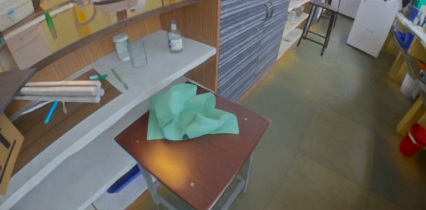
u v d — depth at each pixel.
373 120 1.385
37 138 0.456
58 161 0.429
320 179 1.026
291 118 1.401
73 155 0.715
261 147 1.211
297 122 1.372
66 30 0.410
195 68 1.050
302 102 1.537
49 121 0.512
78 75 0.708
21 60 0.304
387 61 2.327
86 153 0.730
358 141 1.225
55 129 0.490
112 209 0.794
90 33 0.374
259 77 1.625
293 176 1.053
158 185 0.812
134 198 0.853
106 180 0.651
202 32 0.865
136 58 0.797
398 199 0.837
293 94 1.610
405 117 1.209
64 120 0.520
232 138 0.515
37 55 0.313
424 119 1.020
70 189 0.598
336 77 1.849
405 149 1.059
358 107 1.506
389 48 2.559
